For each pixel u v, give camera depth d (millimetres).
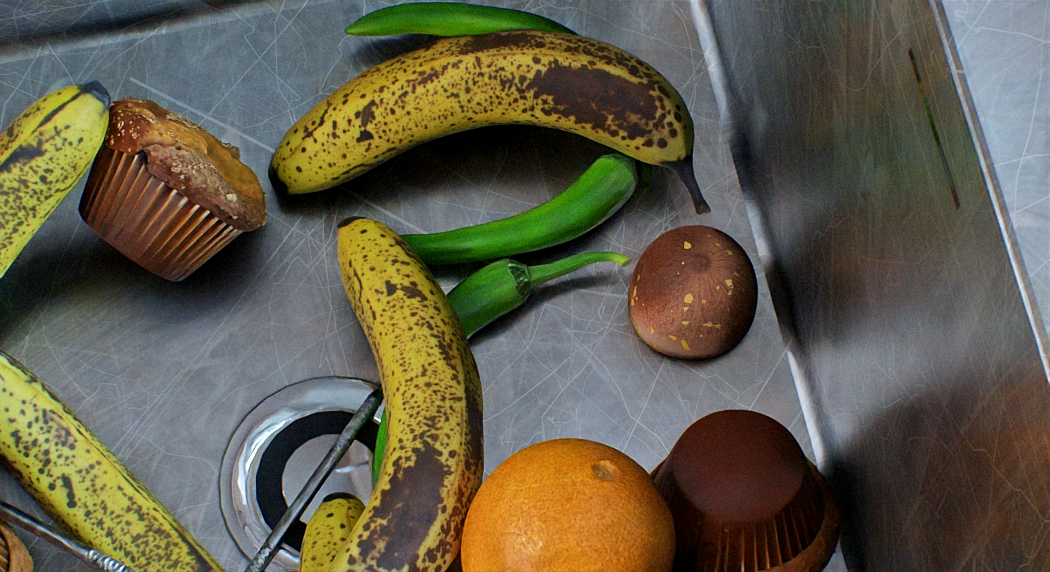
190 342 1116
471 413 1057
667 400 1113
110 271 1126
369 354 1116
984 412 899
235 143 1150
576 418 1109
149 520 1047
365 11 1174
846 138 1001
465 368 1065
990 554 921
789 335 1123
